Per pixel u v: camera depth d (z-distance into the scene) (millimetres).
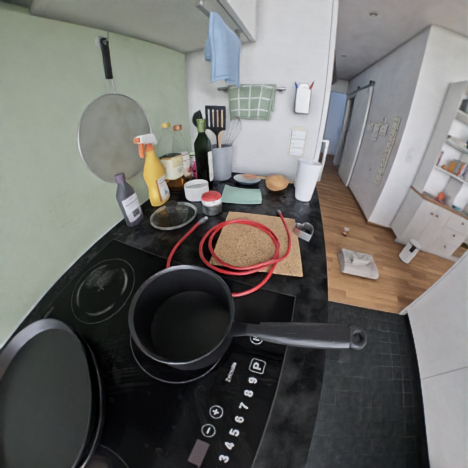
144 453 105
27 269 226
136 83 362
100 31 171
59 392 121
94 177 370
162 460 103
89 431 91
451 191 1075
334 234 1856
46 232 268
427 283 1200
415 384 571
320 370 200
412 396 521
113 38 210
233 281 335
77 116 253
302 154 643
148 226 477
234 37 273
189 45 389
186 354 223
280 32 332
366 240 1774
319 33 292
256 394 182
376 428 460
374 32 745
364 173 2272
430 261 1439
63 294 281
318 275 341
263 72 465
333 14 225
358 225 2012
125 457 95
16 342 141
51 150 228
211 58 267
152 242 423
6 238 173
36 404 93
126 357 210
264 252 390
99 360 196
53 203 273
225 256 381
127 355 213
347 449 419
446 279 615
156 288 259
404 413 462
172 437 130
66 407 109
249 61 446
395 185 1560
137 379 187
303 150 630
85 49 173
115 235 447
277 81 475
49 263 285
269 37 357
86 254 384
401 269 1393
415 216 1376
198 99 611
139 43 282
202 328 257
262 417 156
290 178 736
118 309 275
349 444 439
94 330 235
